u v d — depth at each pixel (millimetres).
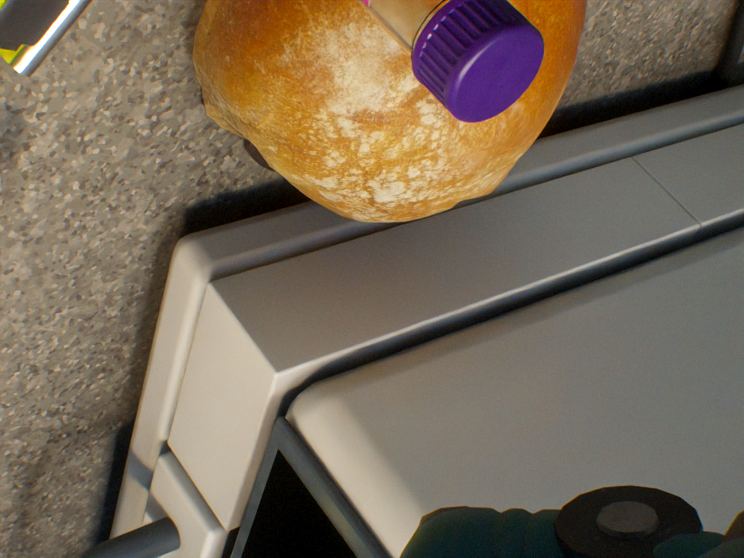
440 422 341
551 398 357
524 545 113
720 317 397
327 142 309
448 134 310
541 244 400
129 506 433
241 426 359
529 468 338
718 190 443
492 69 223
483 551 113
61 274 365
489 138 317
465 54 218
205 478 384
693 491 346
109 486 455
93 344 395
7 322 366
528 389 357
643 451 352
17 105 314
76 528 462
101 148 341
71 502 448
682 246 430
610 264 407
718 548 80
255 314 351
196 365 371
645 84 477
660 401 366
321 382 346
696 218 429
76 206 350
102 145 340
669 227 422
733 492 349
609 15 433
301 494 337
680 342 385
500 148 323
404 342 365
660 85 484
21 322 369
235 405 359
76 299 376
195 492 391
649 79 476
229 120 330
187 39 332
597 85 459
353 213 342
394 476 326
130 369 415
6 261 349
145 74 332
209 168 371
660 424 360
